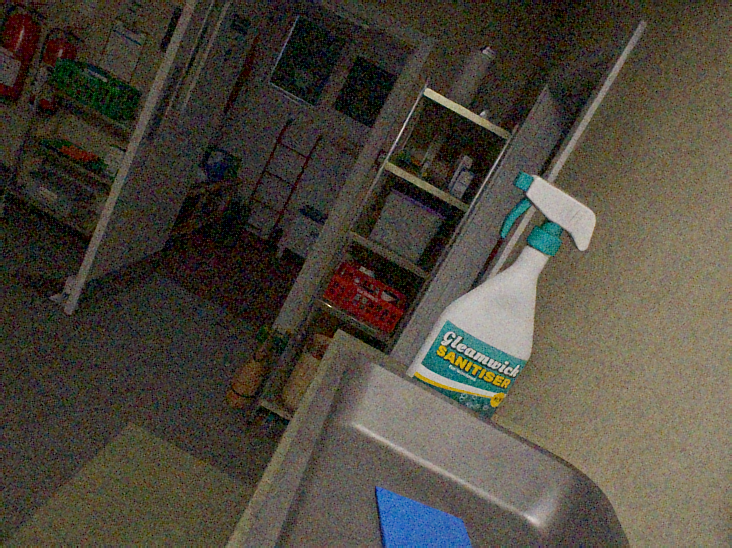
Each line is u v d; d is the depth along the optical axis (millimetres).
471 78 2493
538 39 3264
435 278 2552
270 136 5493
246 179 5613
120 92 3295
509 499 536
